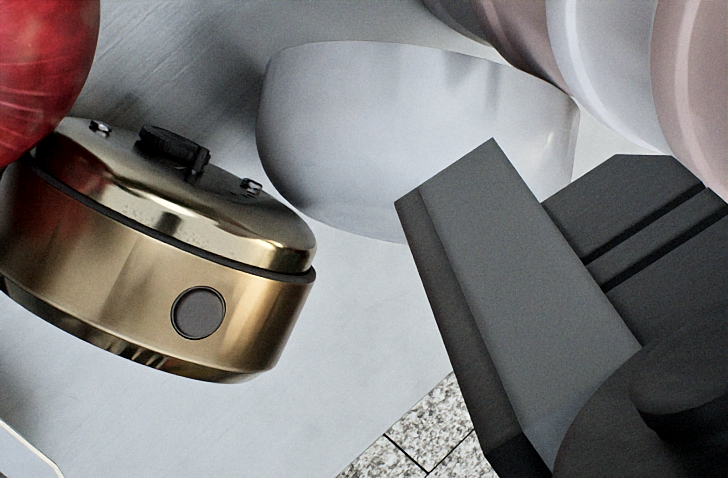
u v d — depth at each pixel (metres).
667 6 0.272
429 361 0.445
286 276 0.333
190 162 0.355
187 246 0.316
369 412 0.444
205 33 0.378
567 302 0.059
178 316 0.317
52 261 0.318
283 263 0.333
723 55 0.260
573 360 0.054
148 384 0.412
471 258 0.069
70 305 0.317
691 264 0.065
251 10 0.380
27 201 0.324
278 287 0.331
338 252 0.418
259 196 0.356
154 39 0.374
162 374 0.412
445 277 0.069
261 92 0.390
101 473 0.418
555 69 0.331
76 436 0.410
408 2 0.396
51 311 0.320
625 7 0.288
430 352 0.443
